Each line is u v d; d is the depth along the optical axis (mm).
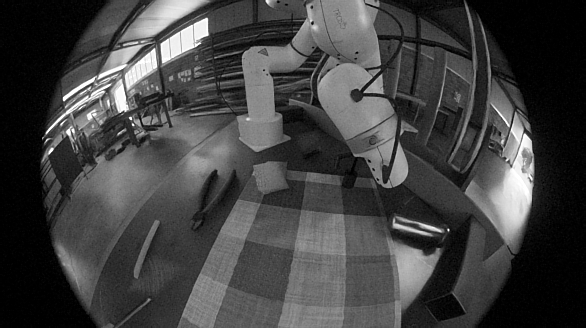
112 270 87
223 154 392
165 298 100
